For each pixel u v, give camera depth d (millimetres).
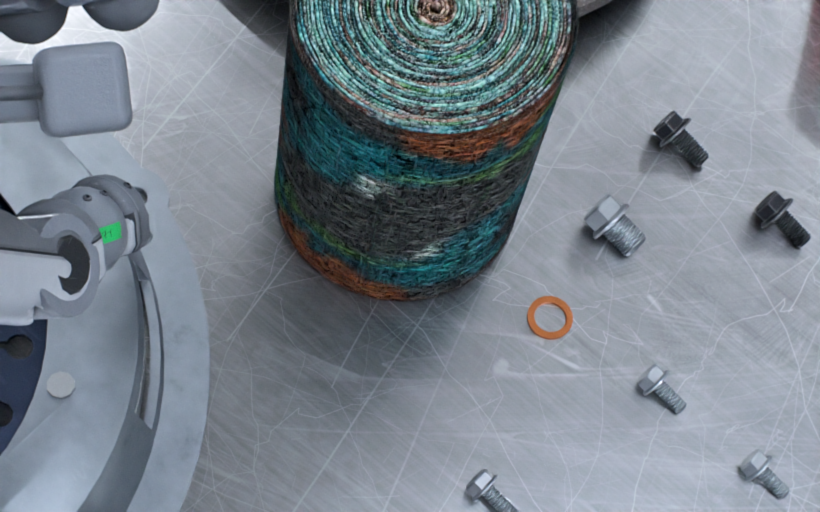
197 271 772
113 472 707
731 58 835
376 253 738
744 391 773
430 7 672
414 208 699
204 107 802
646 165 810
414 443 751
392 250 734
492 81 660
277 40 818
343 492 741
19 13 529
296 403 754
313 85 665
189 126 798
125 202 530
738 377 775
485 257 769
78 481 694
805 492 758
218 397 752
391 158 668
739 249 798
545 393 765
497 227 746
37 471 690
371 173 684
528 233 792
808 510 755
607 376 770
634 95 823
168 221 775
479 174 686
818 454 765
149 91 803
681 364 775
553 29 670
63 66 395
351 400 756
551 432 758
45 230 495
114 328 717
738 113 824
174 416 743
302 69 669
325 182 709
